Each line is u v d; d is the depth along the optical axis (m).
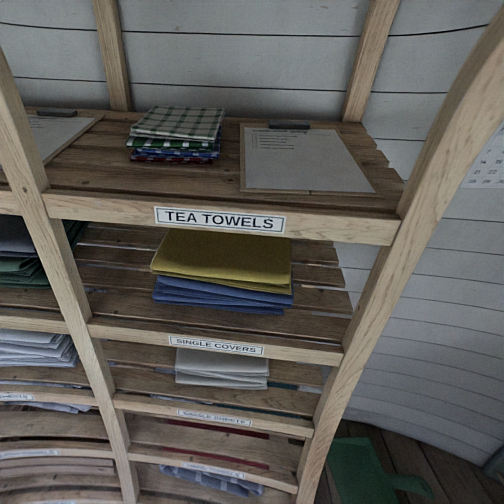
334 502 1.462
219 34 0.746
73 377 0.941
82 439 1.419
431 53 0.721
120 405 0.906
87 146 0.665
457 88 0.369
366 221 0.465
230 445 1.097
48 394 0.913
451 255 1.017
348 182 0.536
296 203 0.498
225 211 0.486
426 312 1.172
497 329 1.167
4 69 0.421
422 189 0.423
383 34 0.680
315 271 0.834
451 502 1.531
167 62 0.793
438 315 1.172
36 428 1.151
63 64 0.827
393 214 0.471
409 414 1.548
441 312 1.162
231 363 0.886
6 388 0.927
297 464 1.067
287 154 0.624
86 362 0.787
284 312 0.728
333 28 0.712
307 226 0.483
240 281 0.673
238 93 0.814
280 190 0.514
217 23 0.733
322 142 0.672
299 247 0.909
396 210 0.477
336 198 0.503
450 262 1.033
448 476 1.579
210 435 1.118
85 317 0.694
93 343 0.744
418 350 1.295
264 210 0.477
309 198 0.503
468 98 0.358
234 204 0.489
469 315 1.151
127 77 0.825
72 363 0.954
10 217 0.790
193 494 1.295
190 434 1.120
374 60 0.708
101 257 0.870
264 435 1.285
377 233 0.475
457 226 0.956
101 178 0.549
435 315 1.174
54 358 0.906
